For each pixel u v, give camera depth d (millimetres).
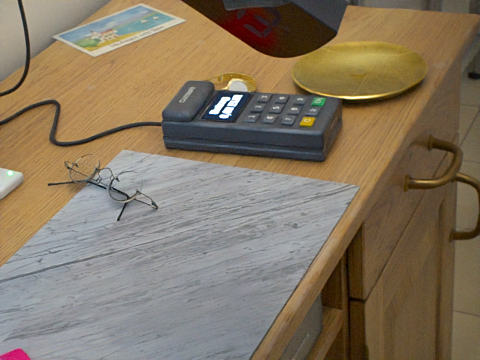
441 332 1423
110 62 1267
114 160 1044
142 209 955
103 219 949
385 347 1166
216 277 848
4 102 1204
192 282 846
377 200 1021
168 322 805
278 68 1190
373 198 951
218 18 707
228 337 780
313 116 1004
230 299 820
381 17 1283
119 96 1179
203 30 1319
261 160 1010
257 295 820
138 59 1264
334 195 935
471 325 2019
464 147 2613
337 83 1123
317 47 693
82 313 829
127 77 1222
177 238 906
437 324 1412
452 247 1394
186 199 961
